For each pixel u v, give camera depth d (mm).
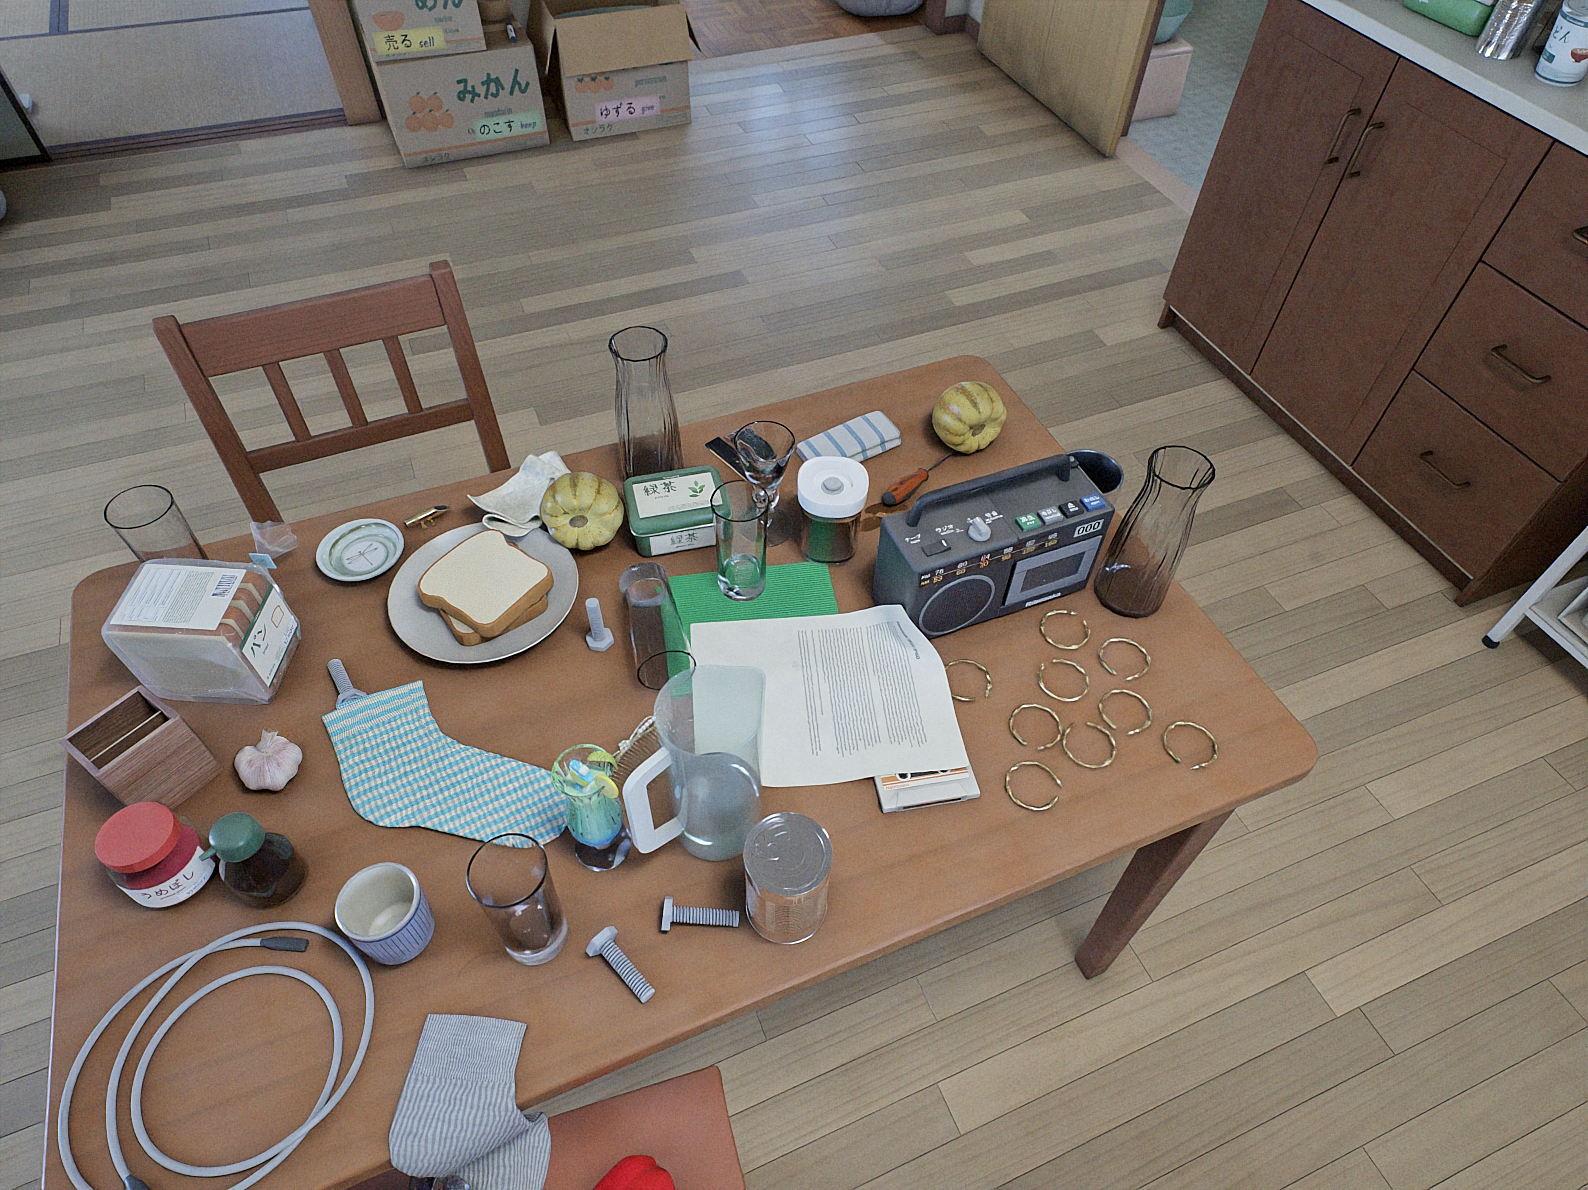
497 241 2902
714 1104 1080
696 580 1190
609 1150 1051
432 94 3018
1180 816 1012
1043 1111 1480
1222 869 1727
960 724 1074
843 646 1132
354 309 1398
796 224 3003
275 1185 792
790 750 1048
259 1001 878
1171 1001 1585
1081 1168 1435
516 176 3134
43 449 2306
